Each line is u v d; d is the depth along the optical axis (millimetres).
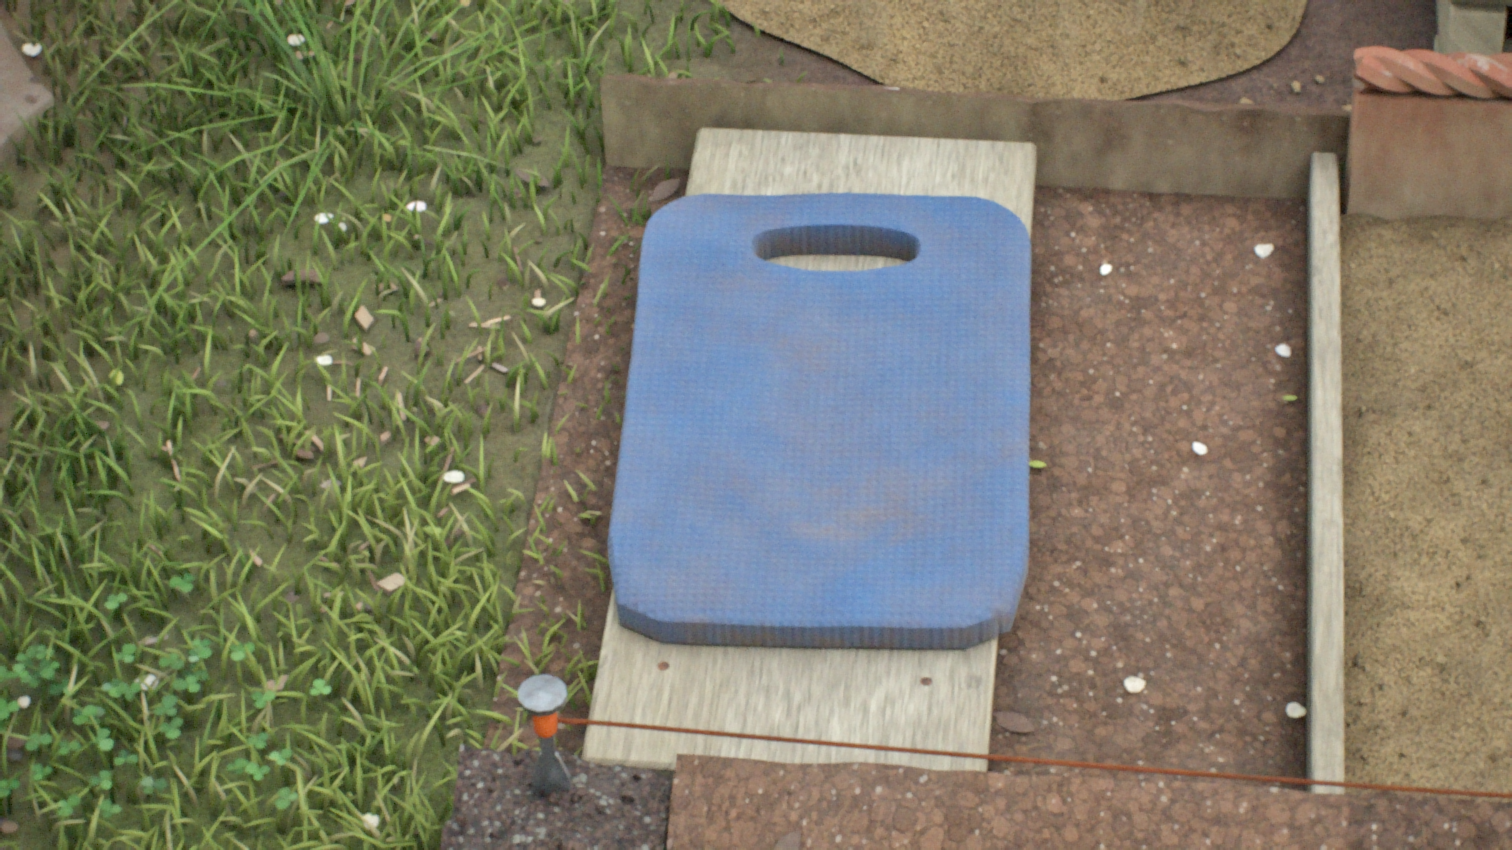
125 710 2331
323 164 2713
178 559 2426
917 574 2280
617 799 2176
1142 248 2603
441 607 2363
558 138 2724
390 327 2583
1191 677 2309
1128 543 2397
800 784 2169
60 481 2461
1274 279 2578
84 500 2459
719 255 2497
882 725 2226
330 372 2552
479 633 2369
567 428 2491
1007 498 2324
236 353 2569
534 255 2631
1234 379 2504
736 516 2325
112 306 2561
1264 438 2463
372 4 2851
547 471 2460
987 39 2728
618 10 2836
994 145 2615
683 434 2375
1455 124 2546
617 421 2484
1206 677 2308
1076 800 2153
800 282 2479
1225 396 2493
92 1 2859
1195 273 2583
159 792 2280
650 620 2268
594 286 2592
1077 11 2737
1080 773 2257
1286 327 2541
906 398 2395
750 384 2409
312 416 2520
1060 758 2268
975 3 2735
